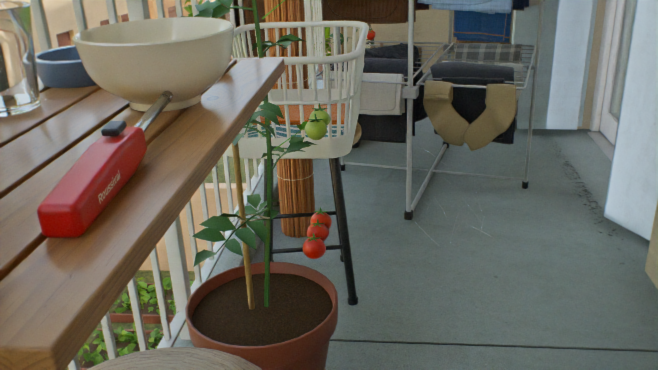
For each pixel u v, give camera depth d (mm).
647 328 1496
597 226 1979
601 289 1655
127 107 587
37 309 277
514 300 1623
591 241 1892
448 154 2612
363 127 2177
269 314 1203
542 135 2785
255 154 1366
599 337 1472
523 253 1842
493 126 1896
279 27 1675
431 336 1499
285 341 1093
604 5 2630
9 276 304
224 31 539
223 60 550
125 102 591
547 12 2585
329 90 1280
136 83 517
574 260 1795
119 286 311
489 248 1877
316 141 1340
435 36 3850
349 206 2183
